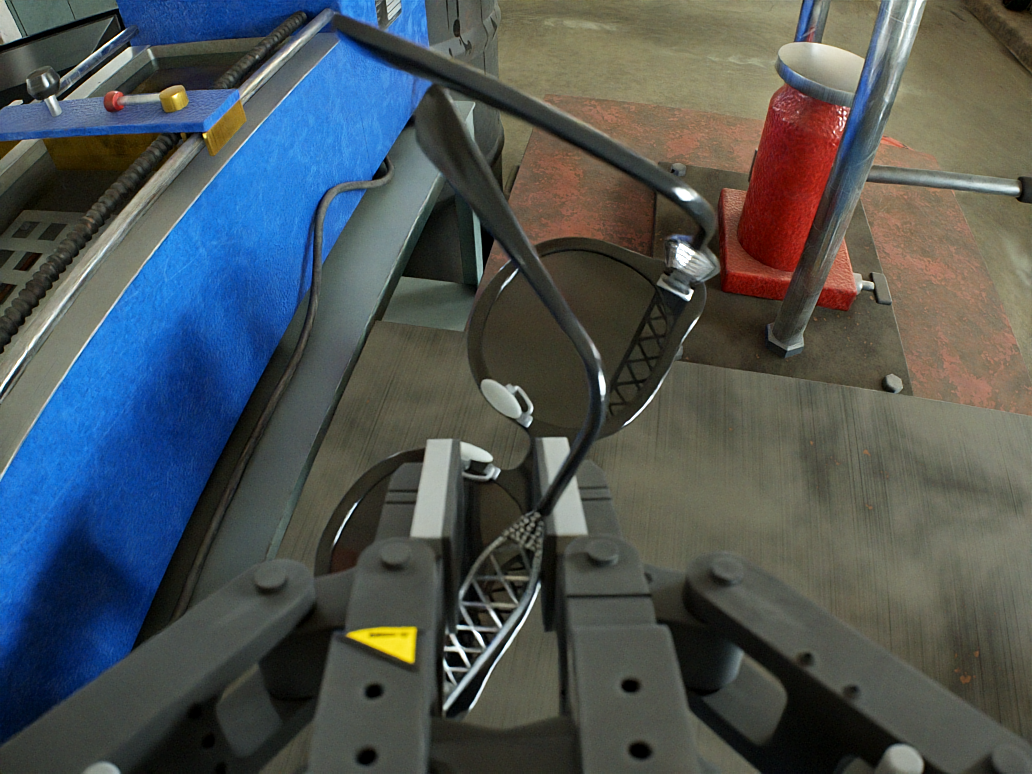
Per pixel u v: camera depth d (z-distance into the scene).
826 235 0.469
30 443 0.321
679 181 0.084
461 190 0.099
